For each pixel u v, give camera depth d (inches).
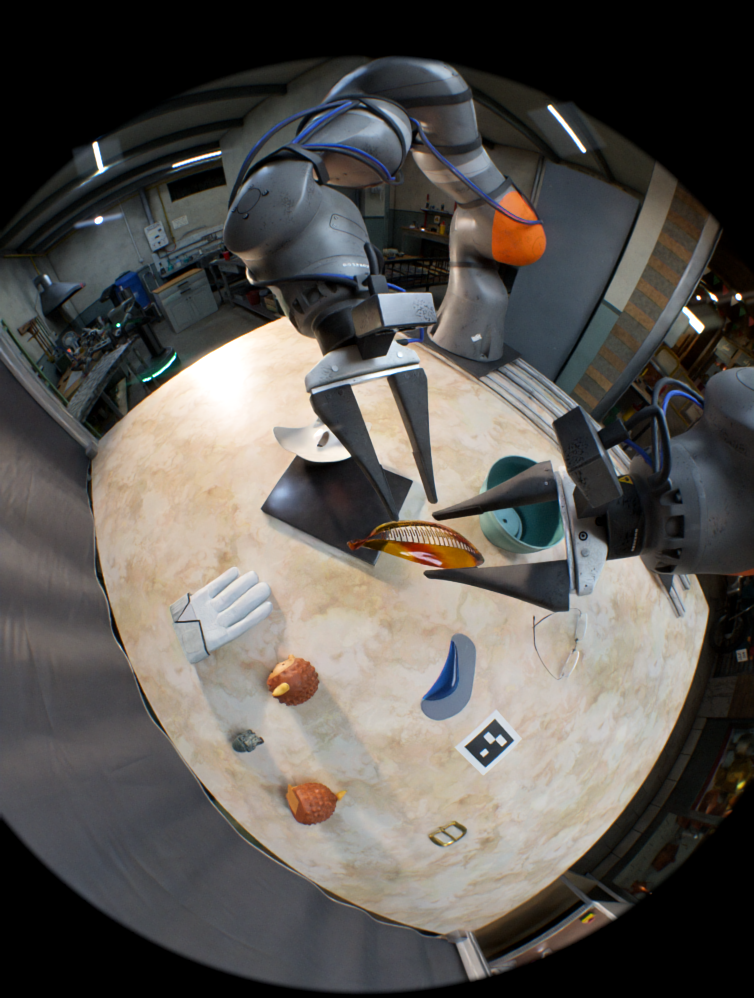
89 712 7.03
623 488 4.74
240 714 12.72
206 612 14.12
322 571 16.39
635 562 15.94
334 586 16.03
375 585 16.04
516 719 12.30
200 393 23.66
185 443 20.82
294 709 13.07
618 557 5.14
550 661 13.64
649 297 12.50
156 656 13.74
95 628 12.25
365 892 6.10
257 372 24.40
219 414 22.04
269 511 17.57
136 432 22.11
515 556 16.60
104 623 13.51
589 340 28.13
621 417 63.44
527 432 21.04
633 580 15.32
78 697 6.89
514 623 14.86
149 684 12.83
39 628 6.75
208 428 21.38
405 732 12.51
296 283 6.03
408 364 8.50
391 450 19.88
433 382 23.25
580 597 15.20
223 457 19.94
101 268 55.95
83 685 7.81
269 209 3.70
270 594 15.80
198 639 13.03
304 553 16.83
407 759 11.75
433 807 10.08
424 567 16.44
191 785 9.34
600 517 5.48
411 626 15.06
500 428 21.06
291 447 18.51
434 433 20.60
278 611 15.40
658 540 3.78
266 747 11.93
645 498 4.16
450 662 13.85
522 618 14.95
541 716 12.15
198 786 9.78
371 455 8.56
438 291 112.06
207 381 24.47
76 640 9.55
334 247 5.34
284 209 3.77
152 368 71.49
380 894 5.93
